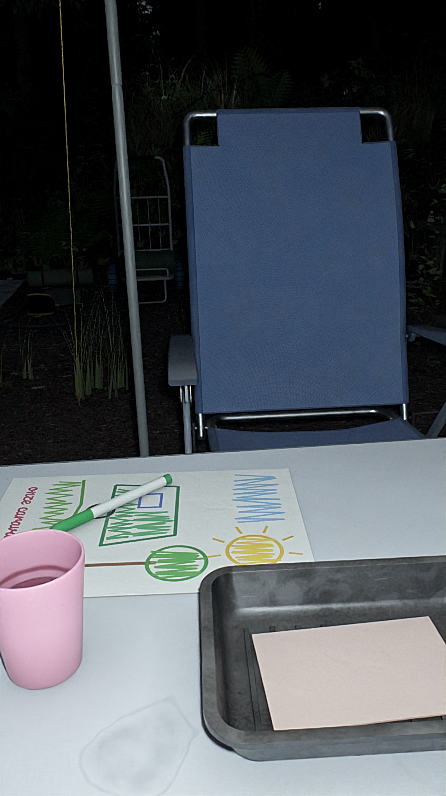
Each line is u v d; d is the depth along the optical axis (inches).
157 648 18.08
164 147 256.78
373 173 62.95
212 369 62.01
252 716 15.75
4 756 14.92
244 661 17.46
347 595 19.31
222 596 18.92
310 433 60.73
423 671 16.82
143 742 15.19
